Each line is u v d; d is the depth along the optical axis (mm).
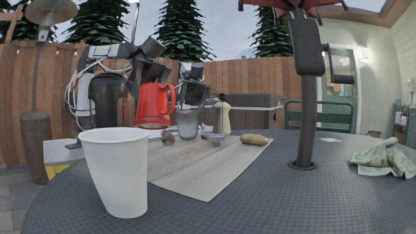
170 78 3904
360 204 135
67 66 1961
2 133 1028
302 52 313
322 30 2680
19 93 1306
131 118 3086
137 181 183
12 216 407
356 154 303
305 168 320
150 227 165
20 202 639
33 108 1215
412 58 946
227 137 687
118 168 165
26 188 896
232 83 3895
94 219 156
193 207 220
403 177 119
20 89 1308
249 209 207
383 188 136
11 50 1036
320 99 2911
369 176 200
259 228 160
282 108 2649
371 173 201
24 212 559
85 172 298
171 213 202
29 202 722
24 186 908
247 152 480
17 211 507
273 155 444
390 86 1854
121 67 2826
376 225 72
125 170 170
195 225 176
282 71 3301
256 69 3588
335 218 133
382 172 180
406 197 67
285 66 3255
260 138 532
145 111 416
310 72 312
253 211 201
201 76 818
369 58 2128
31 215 102
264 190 259
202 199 239
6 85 1076
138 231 154
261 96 1736
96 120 319
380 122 2090
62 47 1819
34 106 1228
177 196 252
